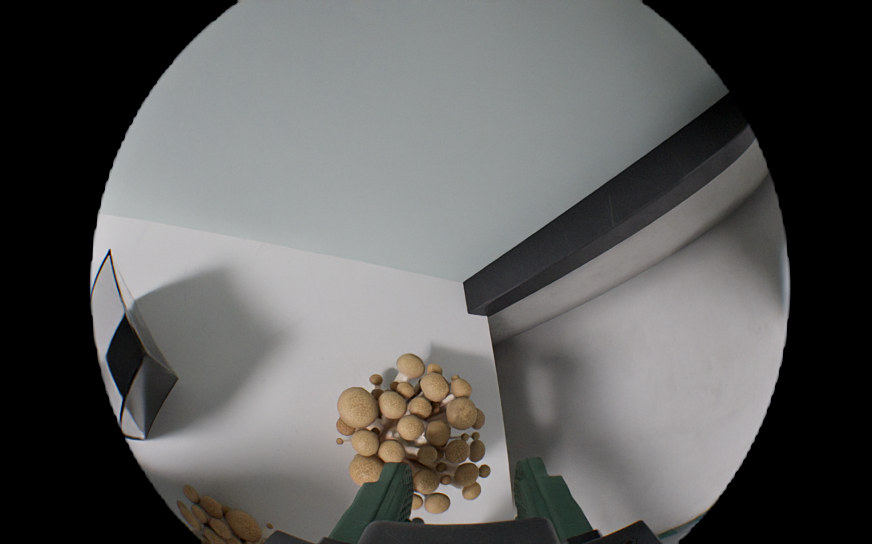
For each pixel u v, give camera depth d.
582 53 0.095
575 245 0.211
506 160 0.170
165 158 0.099
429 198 0.196
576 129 0.146
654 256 0.352
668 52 0.066
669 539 0.134
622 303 0.427
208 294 0.165
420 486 0.143
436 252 0.258
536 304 0.459
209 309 0.162
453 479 0.173
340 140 0.141
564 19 0.076
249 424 0.149
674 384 0.315
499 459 0.250
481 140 0.155
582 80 0.112
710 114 0.093
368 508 0.078
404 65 0.106
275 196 0.168
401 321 0.257
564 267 0.233
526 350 0.584
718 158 0.103
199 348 0.147
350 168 0.162
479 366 0.284
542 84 0.118
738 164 0.147
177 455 0.095
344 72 0.103
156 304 0.130
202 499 0.070
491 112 0.136
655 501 0.251
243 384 0.159
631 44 0.077
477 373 0.280
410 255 0.258
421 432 0.160
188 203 0.144
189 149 0.106
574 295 0.446
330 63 0.096
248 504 0.115
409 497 0.112
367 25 0.081
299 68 0.093
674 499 0.216
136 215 0.121
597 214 0.196
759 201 0.168
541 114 0.137
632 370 0.388
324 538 0.054
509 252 0.268
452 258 0.270
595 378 0.444
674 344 0.331
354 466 0.142
